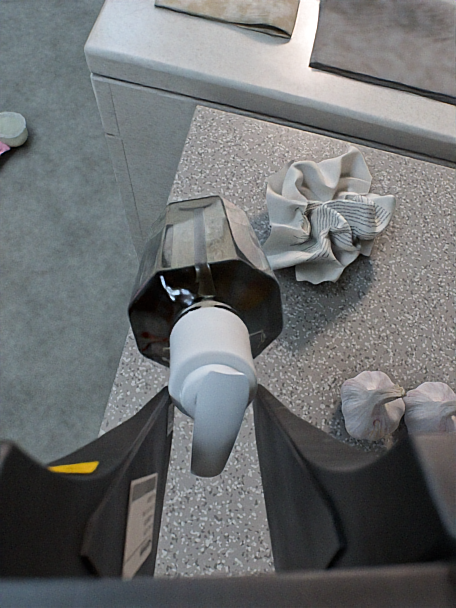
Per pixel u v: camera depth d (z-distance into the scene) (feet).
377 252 1.462
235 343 0.450
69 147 4.888
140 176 2.335
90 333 4.235
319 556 0.230
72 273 4.412
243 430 1.225
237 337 0.466
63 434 3.911
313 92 1.640
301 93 1.631
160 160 2.161
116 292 4.399
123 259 4.523
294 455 0.282
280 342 1.322
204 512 1.146
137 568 0.300
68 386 4.051
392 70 1.699
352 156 1.467
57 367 4.095
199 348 0.431
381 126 1.657
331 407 1.275
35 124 4.937
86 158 4.866
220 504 1.156
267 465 0.402
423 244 1.493
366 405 1.145
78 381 4.076
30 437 3.871
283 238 1.365
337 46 1.706
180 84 1.662
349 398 1.186
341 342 1.344
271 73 1.647
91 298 4.350
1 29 5.336
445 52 1.768
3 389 3.976
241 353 0.439
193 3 1.696
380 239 1.480
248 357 0.447
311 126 1.753
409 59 1.730
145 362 1.256
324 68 1.674
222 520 1.144
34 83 5.122
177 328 0.497
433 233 1.513
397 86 1.688
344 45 1.712
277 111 1.694
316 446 0.292
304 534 0.263
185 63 1.616
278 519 0.355
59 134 4.929
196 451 0.405
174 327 0.508
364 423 1.148
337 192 1.513
